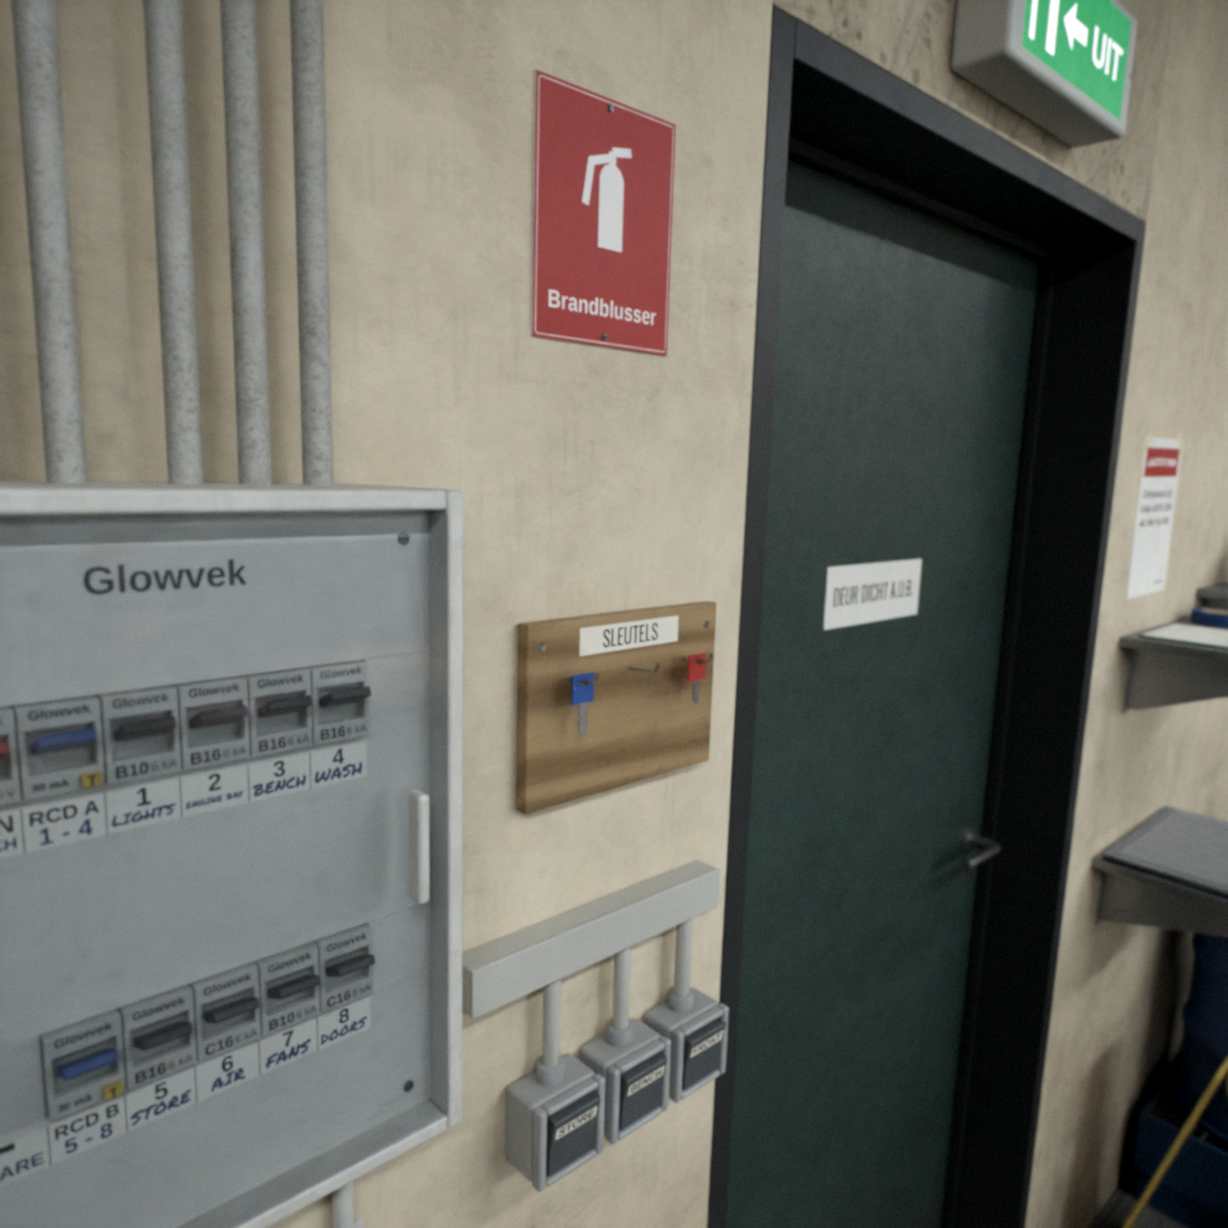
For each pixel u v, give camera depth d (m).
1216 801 2.367
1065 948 1.739
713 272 0.830
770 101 0.848
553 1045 0.797
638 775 0.836
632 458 0.795
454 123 0.635
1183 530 1.860
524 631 0.728
